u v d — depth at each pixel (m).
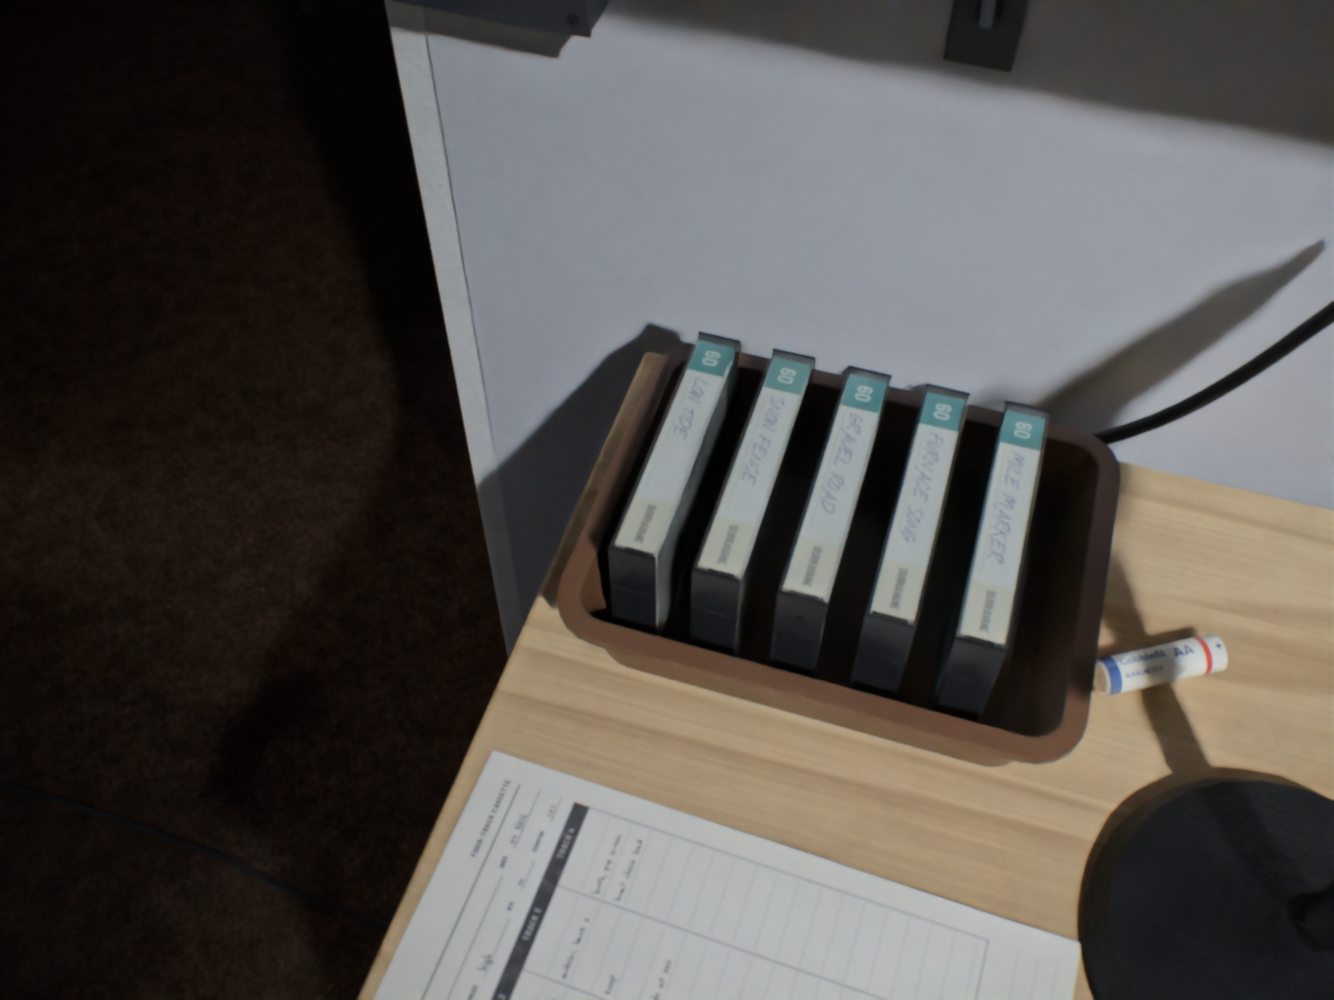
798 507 0.547
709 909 0.446
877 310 0.564
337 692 1.397
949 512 0.546
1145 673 0.489
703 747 0.484
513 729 0.488
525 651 0.508
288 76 2.049
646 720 0.490
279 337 1.711
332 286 1.768
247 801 1.322
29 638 1.435
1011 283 0.530
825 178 0.518
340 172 1.911
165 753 1.354
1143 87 0.447
